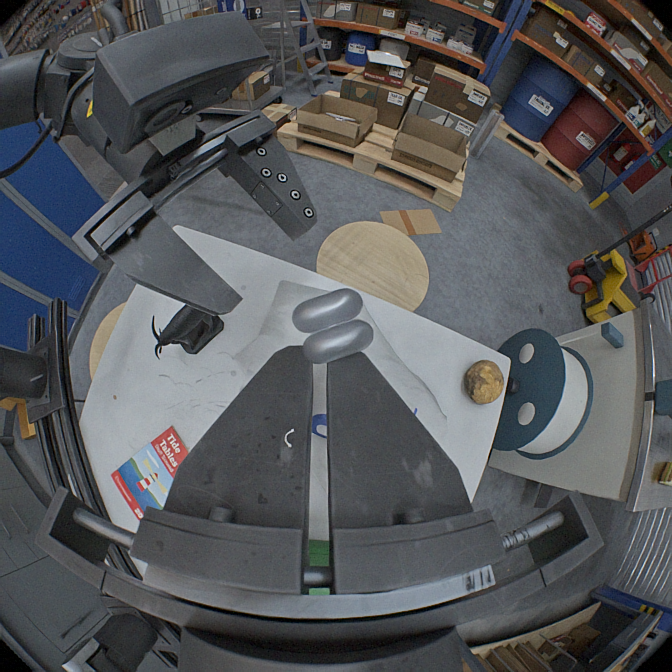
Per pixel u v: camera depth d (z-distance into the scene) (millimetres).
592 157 1600
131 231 93
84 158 1337
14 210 377
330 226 1236
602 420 449
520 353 707
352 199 1299
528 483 968
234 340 312
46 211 539
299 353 97
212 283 123
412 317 340
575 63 625
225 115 1489
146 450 258
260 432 65
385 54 992
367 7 990
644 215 1516
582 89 874
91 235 80
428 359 327
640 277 1613
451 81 877
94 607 289
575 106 1065
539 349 619
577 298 1315
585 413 482
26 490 515
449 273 1228
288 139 1289
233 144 121
